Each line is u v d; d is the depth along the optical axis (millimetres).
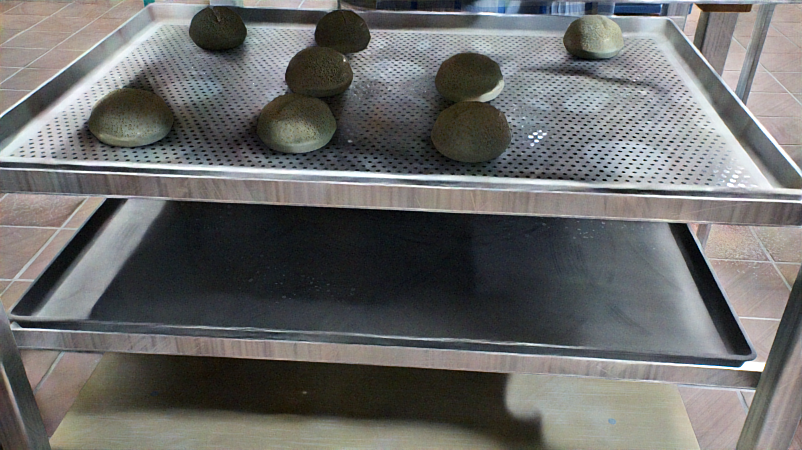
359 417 709
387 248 722
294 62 661
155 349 595
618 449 679
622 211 494
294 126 554
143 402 727
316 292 661
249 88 689
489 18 837
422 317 631
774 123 2293
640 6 2881
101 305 645
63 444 684
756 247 1700
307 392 737
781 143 2172
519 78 716
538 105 659
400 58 763
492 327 621
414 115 638
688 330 620
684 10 832
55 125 615
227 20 765
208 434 692
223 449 677
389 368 766
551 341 606
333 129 577
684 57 752
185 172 521
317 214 777
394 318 630
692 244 707
